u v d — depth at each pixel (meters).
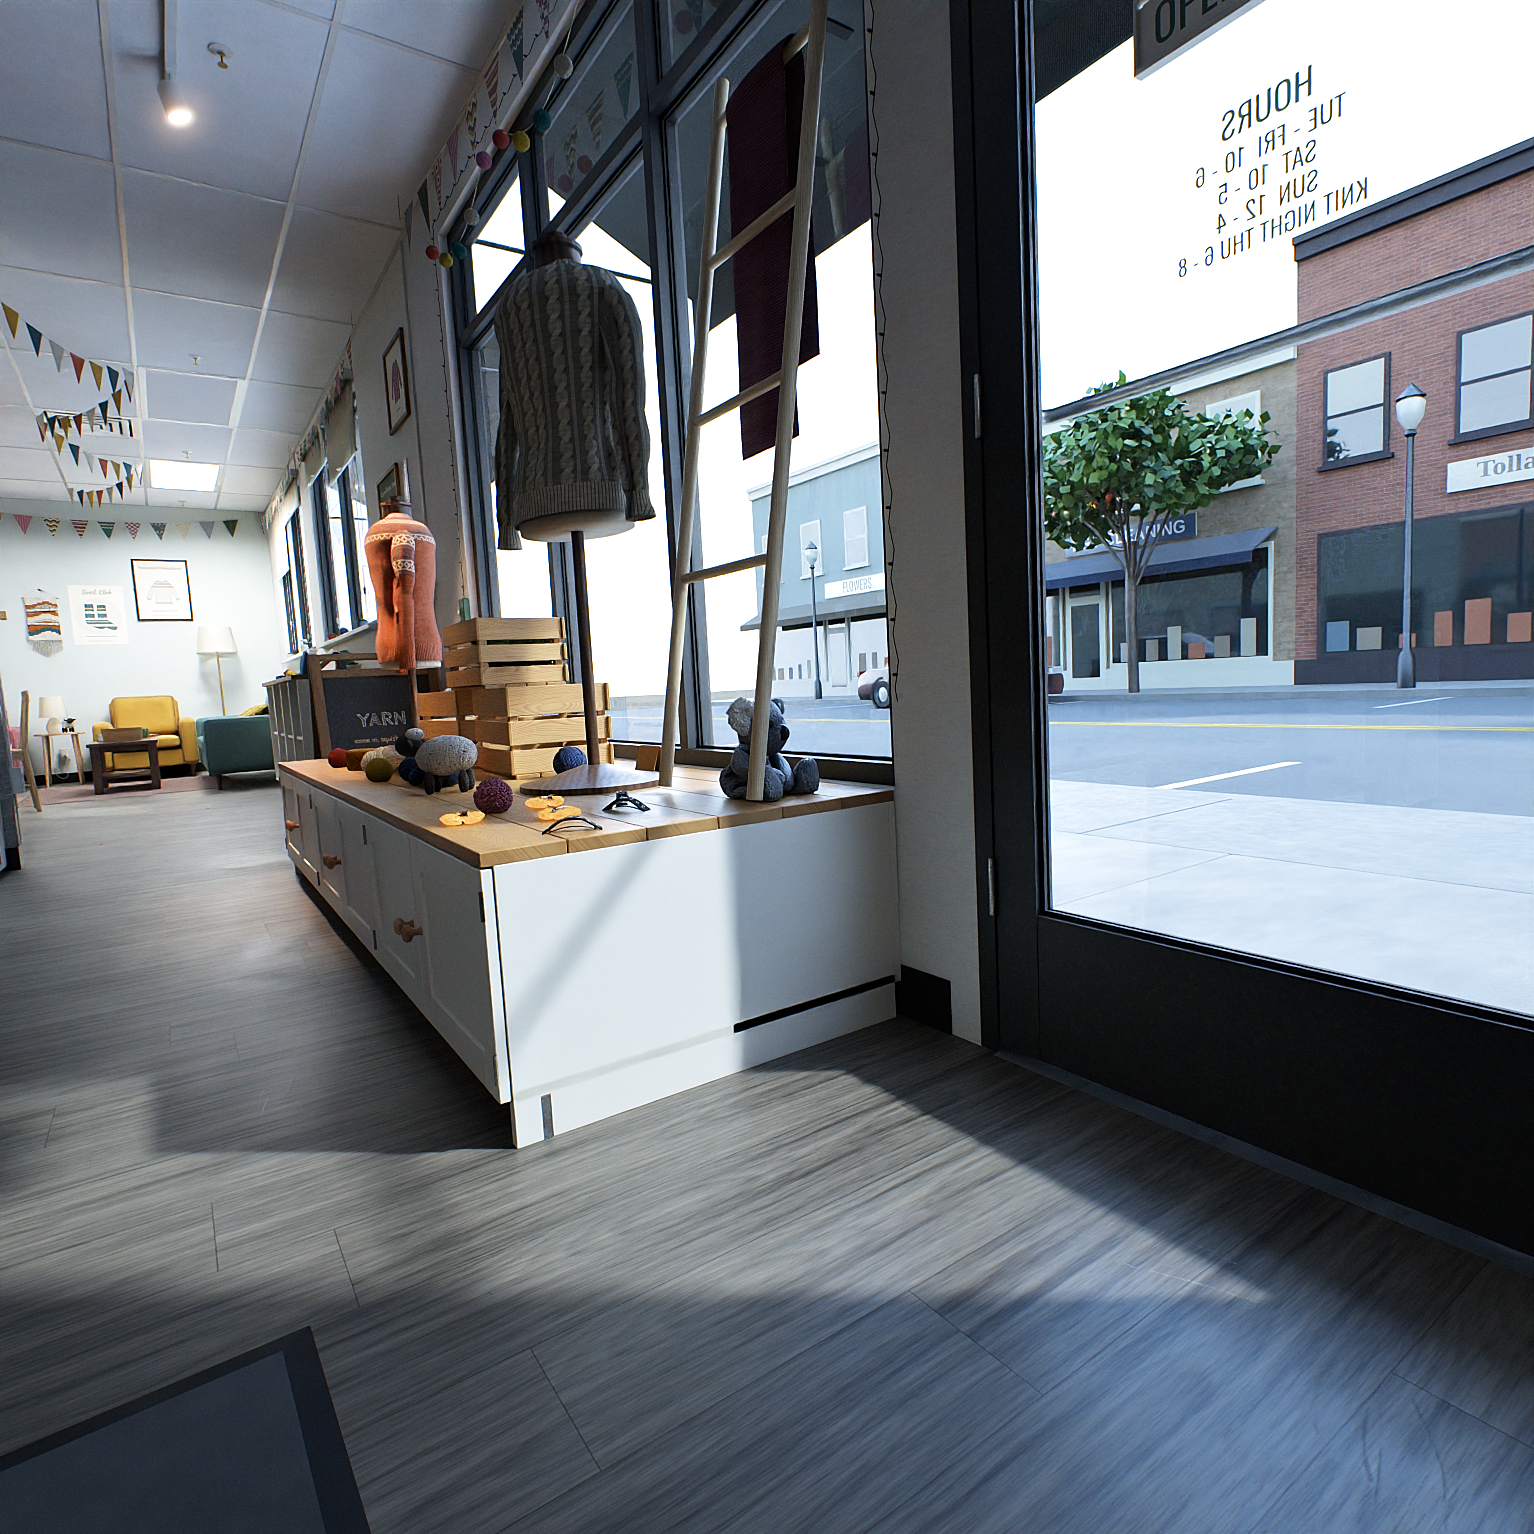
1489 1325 0.871
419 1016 1.871
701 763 2.378
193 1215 1.179
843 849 1.633
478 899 1.277
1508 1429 0.755
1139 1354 0.858
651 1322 0.936
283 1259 1.075
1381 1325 0.878
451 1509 0.733
